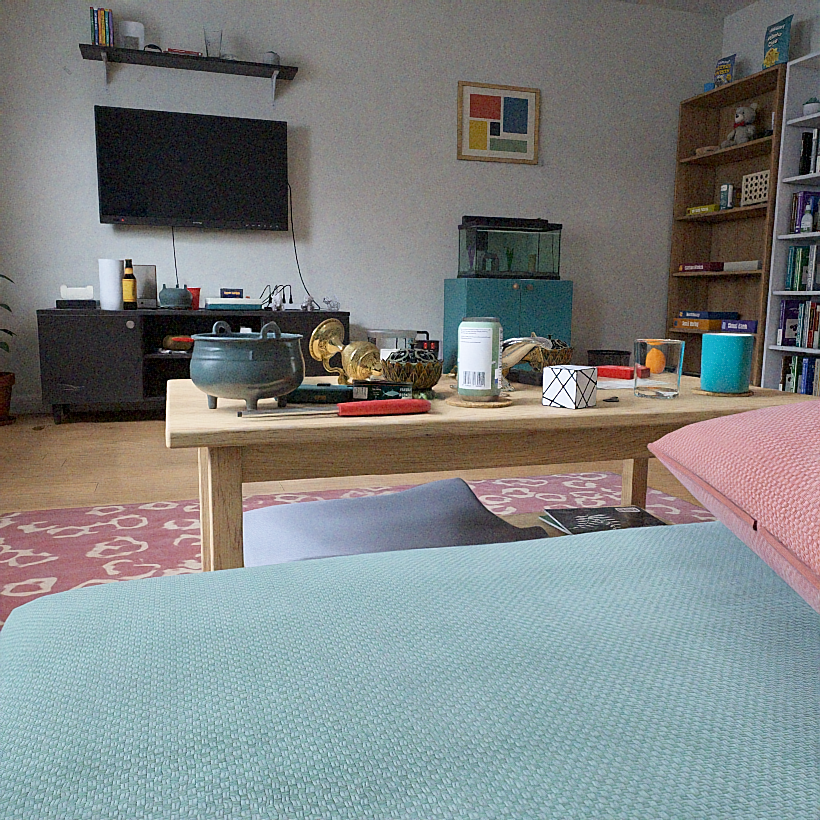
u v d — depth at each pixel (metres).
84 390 3.341
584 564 0.438
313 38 3.861
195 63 3.594
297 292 4.022
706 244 4.723
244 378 0.934
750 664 0.328
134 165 3.595
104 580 1.534
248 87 3.797
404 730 0.264
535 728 0.270
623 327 4.687
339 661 0.311
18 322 3.624
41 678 0.307
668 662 0.325
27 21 3.457
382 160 4.063
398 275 4.184
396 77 4.023
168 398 1.131
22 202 3.556
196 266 3.842
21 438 3.046
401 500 1.413
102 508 2.051
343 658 0.314
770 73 3.897
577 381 1.058
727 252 4.597
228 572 0.432
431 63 4.071
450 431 0.974
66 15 3.502
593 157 4.455
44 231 3.602
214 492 0.940
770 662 0.331
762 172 4.069
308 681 0.294
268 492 2.256
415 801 0.228
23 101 3.498
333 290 4.082
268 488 2.303
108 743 0.256
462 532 1.263
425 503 1.399
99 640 0.335
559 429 1.027
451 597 0.384
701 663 0.326
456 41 4.097
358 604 0.371
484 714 0.277
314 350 1.281
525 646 0.334
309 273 4.028
